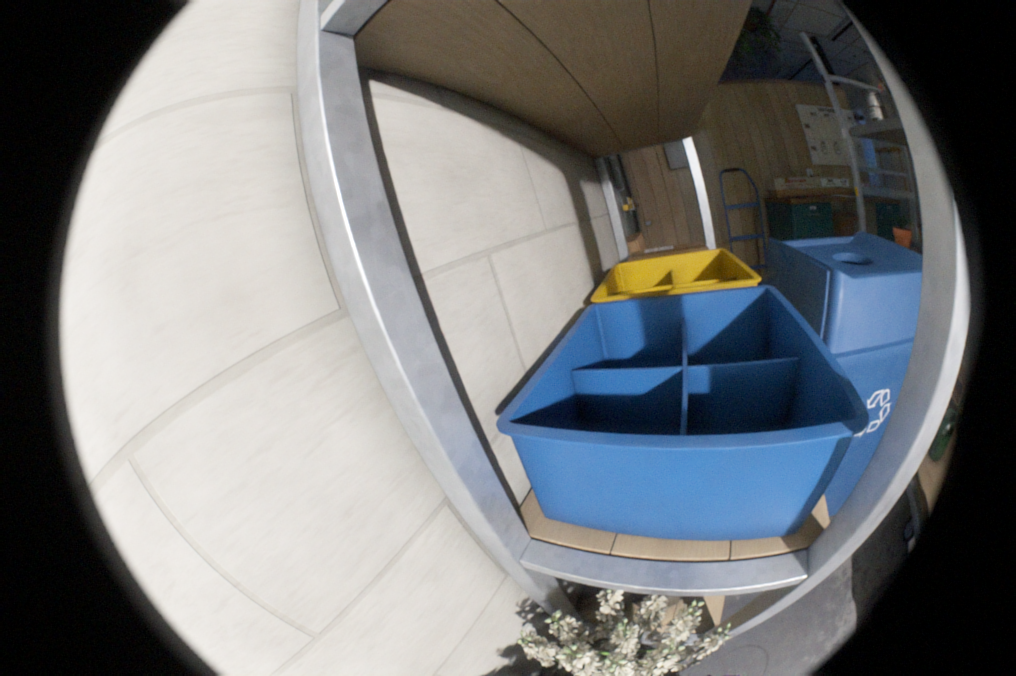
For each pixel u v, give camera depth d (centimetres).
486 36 19.1
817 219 117.1
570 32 20.2
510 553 24.9
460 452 21.3
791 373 22.9
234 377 10.9
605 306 50.2
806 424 18.2
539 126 52.4
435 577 20.5
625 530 24.4
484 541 26.0
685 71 29.1
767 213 178.4
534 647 21.5
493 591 27.0
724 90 149.7
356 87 14.1
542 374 33.1
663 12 14.6
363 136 15.3
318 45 10.2
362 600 13.4
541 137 54.8
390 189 22.2
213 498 7.5
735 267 51.1
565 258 56.9
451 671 16.4
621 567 21.3
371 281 16.2
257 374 12.3
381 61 17.8
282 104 12.1
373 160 16.2
